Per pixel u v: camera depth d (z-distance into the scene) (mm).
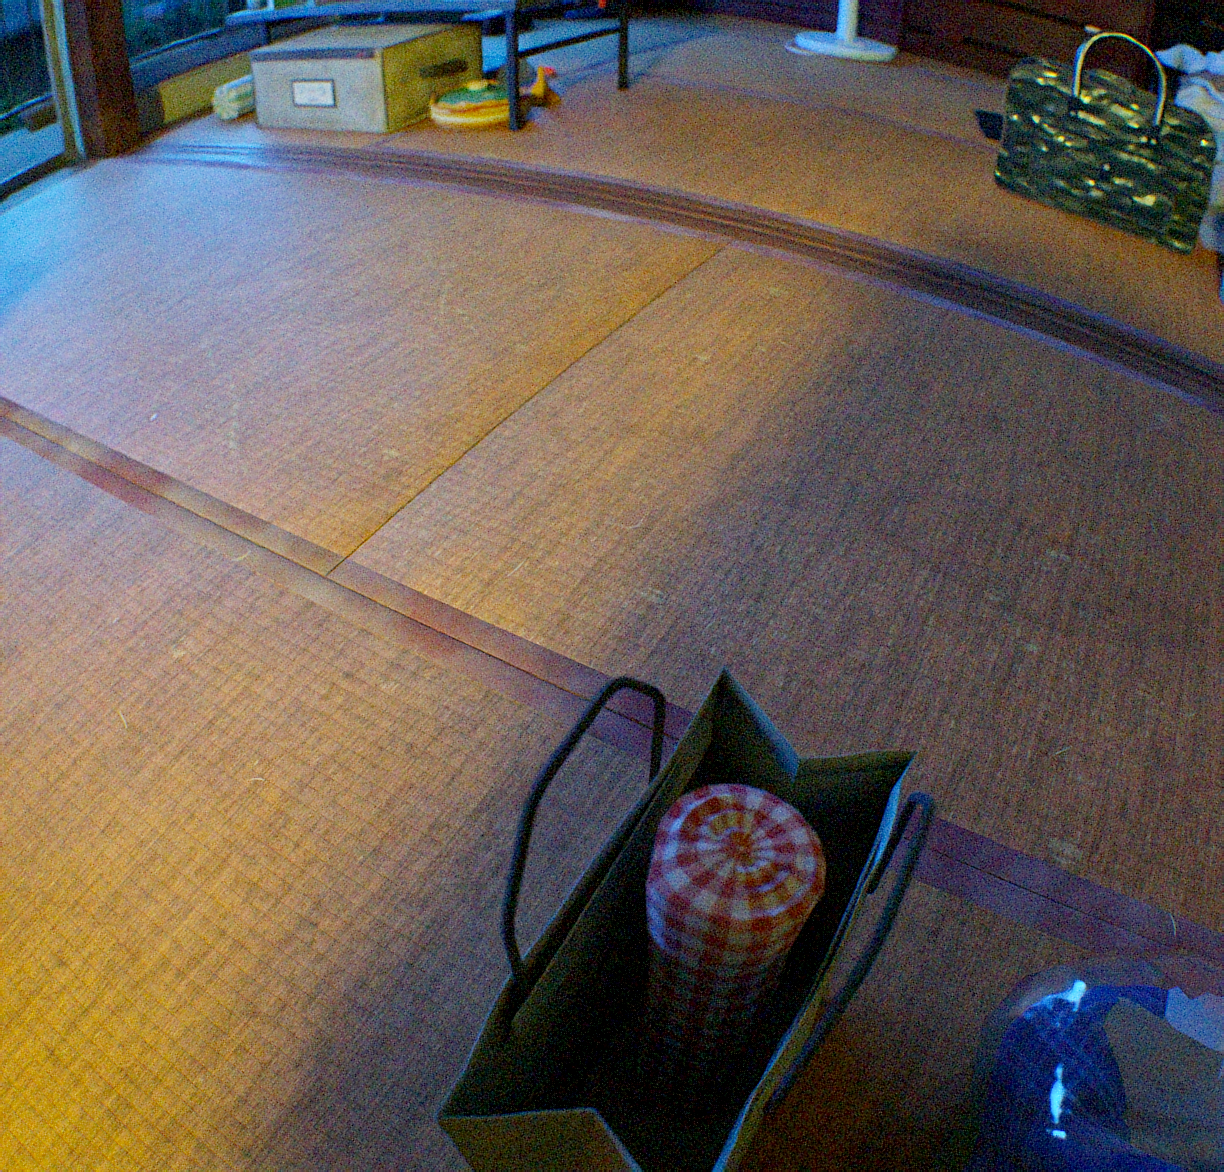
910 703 719
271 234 1405
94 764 665
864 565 830
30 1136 445
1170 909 576
